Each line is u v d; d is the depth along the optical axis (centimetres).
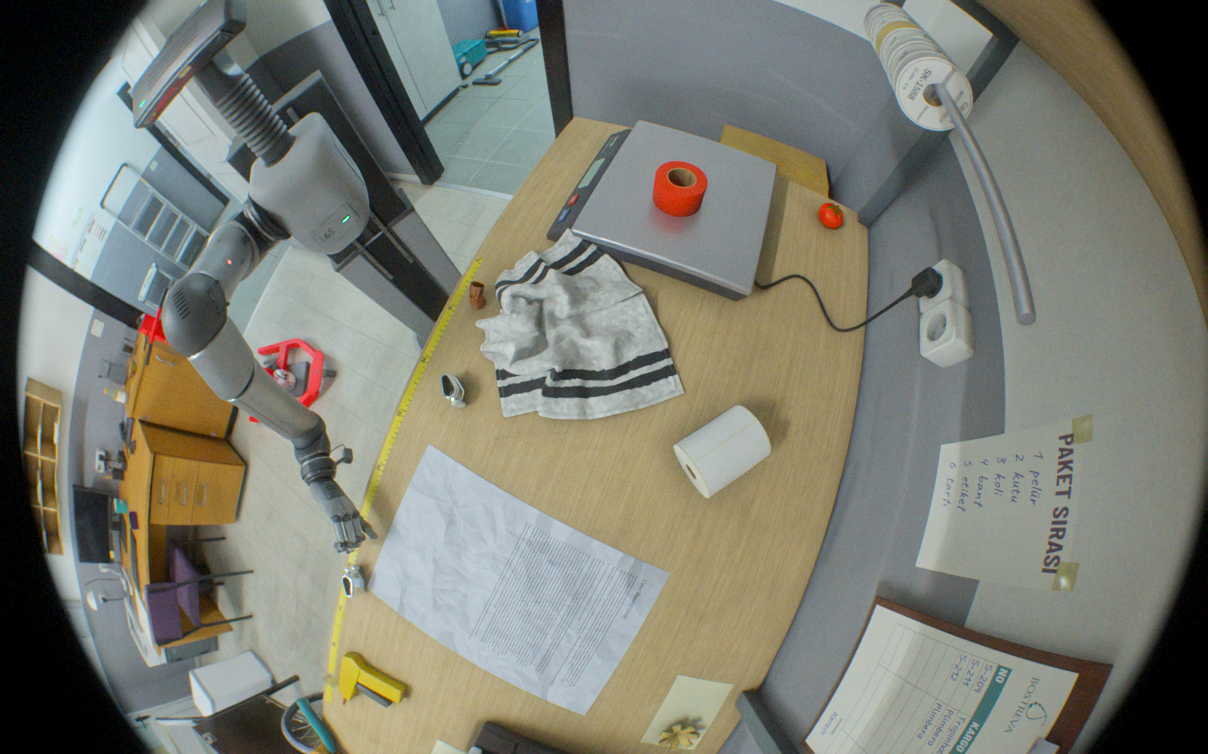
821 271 59.4
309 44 71.5
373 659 39.3
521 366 48.5
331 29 66.5
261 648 96.7
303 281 159.8
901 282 48.7
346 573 40.4
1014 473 18.5
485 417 51.5
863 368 55.6
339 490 41.9
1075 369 13.2
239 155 29.1
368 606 42.2
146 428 63.6
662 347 53.4
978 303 29.0
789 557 46.3
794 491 49.0
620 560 46.3
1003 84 17.6
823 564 45.2
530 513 47.9
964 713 9.2
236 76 14.8
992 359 25.4
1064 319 14.9
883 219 58.4
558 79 91.9
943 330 32.9
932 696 13.5
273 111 24.6
